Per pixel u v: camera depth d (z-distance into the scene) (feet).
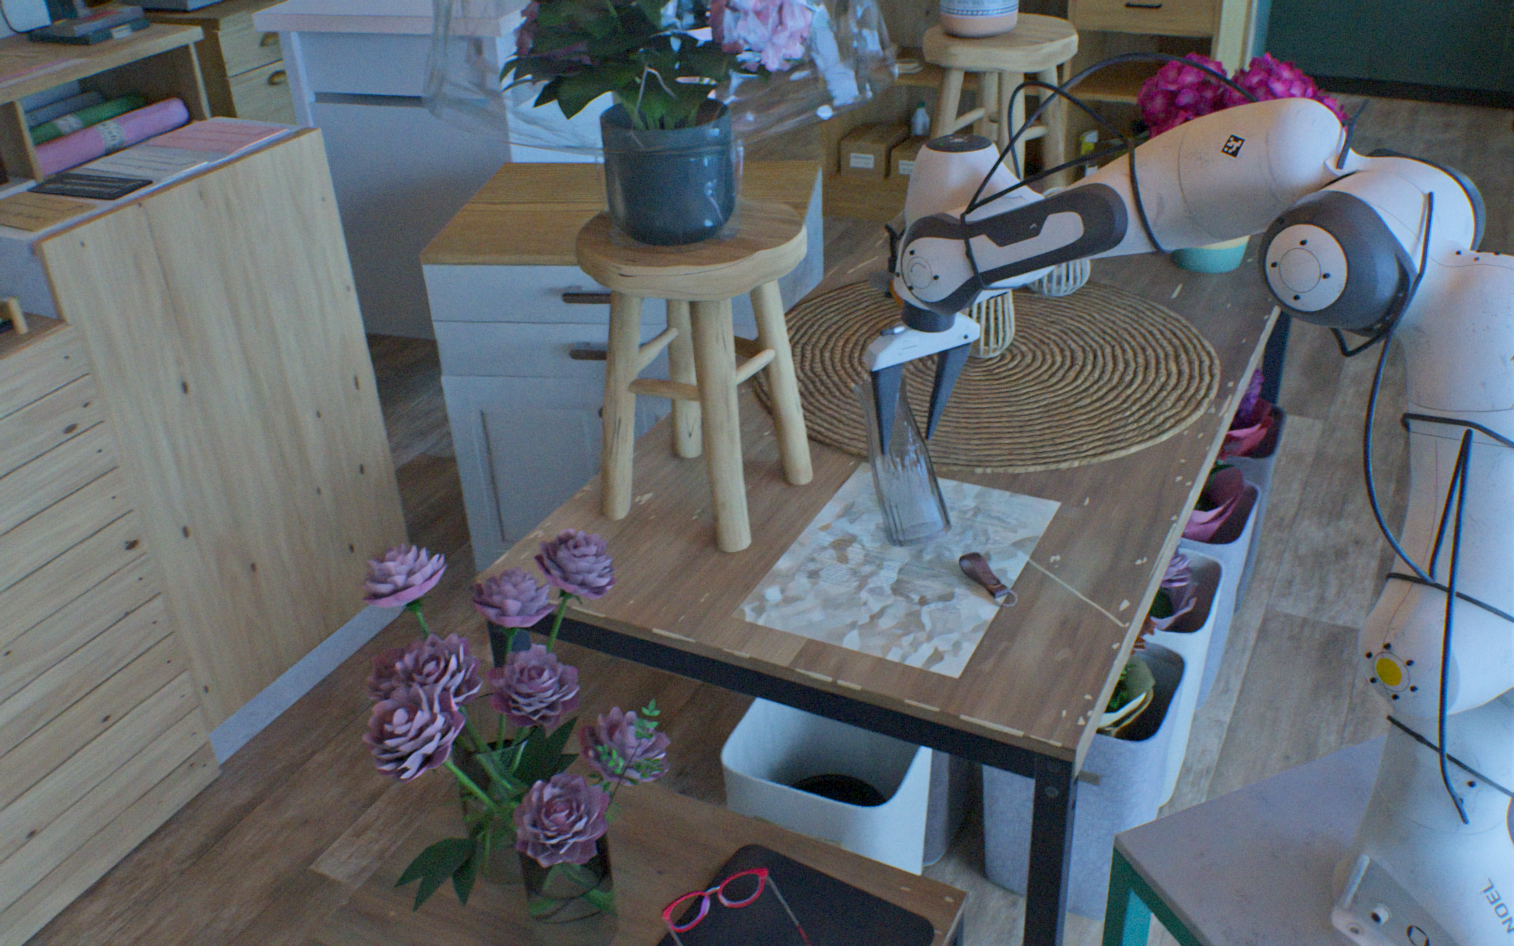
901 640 5.366
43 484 6.953
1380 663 3.520
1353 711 8.595
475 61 11.058
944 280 4.335
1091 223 3.949
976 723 4.951
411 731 4.194
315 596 9.067
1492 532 3.414
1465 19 18.978
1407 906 3.957
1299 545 10.206
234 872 7.845
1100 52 15.653
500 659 6.079
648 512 6.287
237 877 7.810
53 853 7.447
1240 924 4.191
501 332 9.305
